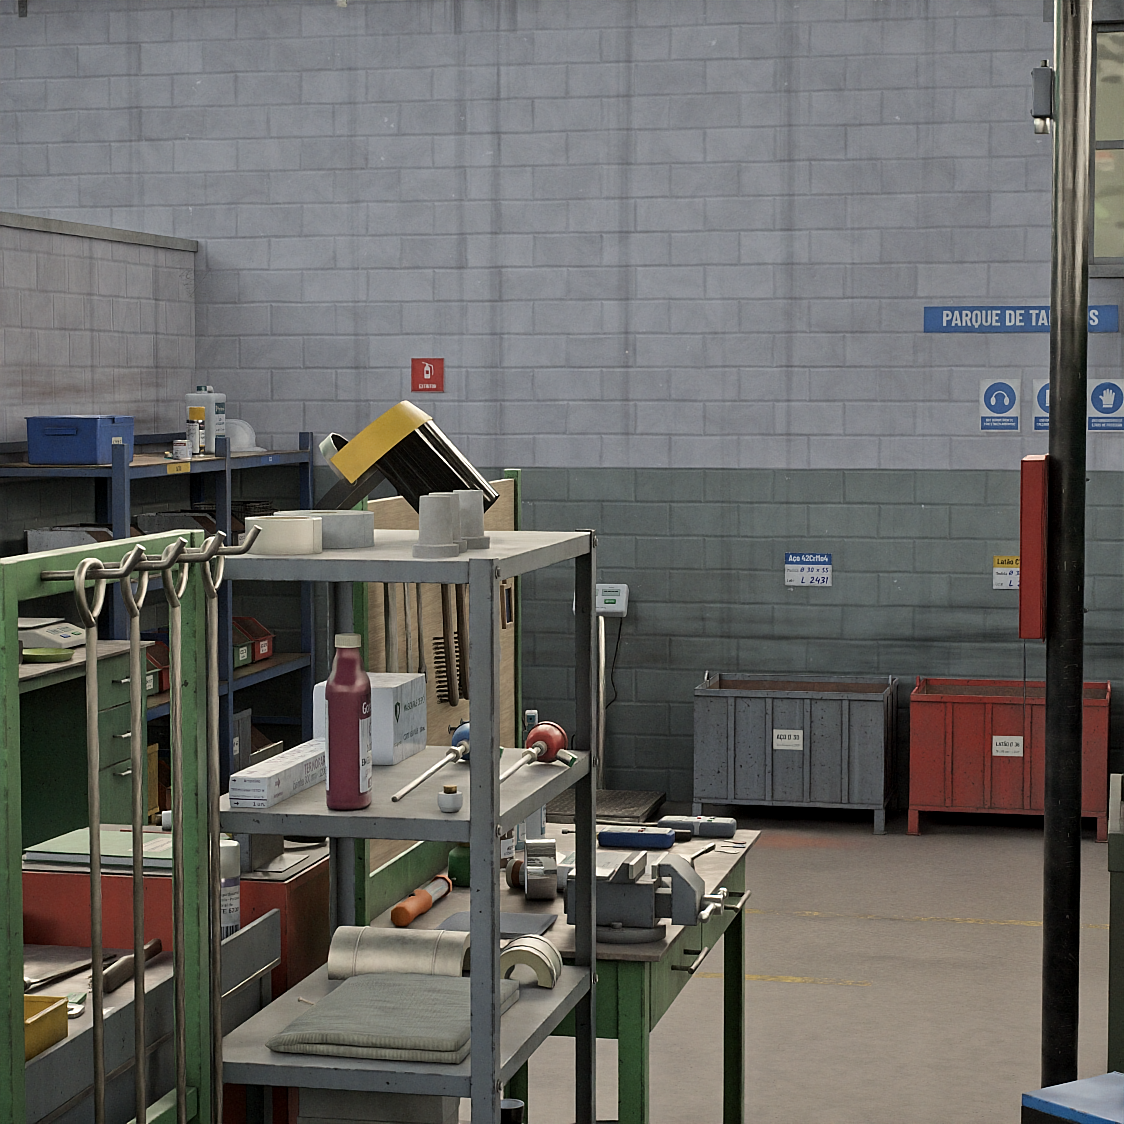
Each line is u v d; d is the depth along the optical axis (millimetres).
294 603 11493
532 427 11204
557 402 11173
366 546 3827
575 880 4251
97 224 11570
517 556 3681
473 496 3784
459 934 4163
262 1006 4185
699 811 10522
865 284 10854
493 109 11145
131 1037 3603
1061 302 5759
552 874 4645
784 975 7908
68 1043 3387
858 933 8507
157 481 11089
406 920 4455
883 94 10784
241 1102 4306
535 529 11233
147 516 10460
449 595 4682
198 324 11500
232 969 4010
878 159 10806
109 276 10535
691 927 4725
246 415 11481
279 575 3596
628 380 11099
